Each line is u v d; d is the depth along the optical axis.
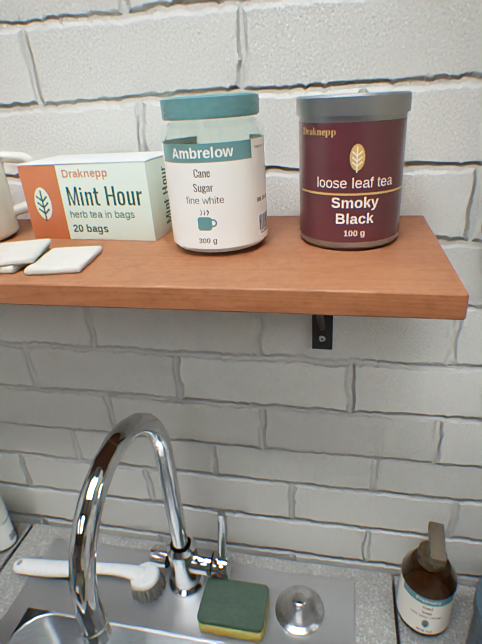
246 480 0.668
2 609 0.653
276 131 0.450
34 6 0.442
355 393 0.566
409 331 0.516
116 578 0.683
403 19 0.389
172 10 0.420
